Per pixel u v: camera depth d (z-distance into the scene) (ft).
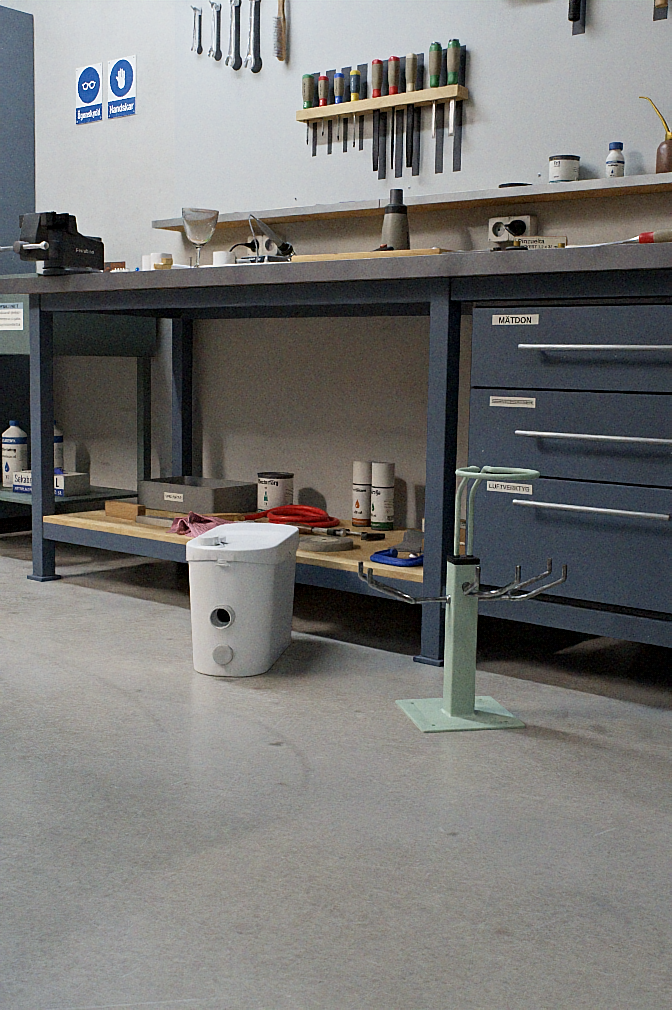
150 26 13.020
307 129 11.443
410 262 8.190
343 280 8.795
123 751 6.556
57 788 5.967
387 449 11.411
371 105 10.860
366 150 11.149
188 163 12.677
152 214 13.248
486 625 9.947
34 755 6.459
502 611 8.217
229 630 8.096
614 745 6.821
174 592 11.119
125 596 10.885
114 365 13.877
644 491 7.431
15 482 13.079
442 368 8.349
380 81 10.839
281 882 4.934
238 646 8.117
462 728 7.040
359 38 11.092
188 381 12.841
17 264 14.439
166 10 12.840
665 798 5.986
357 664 8.568
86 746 6.628
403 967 4.251
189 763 6.381
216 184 12.437
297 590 11.333
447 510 8.495
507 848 5.327
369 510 11.111
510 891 4.888
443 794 5.989
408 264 8.202
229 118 12.240
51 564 11.629
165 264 10.126
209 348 12.846
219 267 9.370
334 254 8.906
